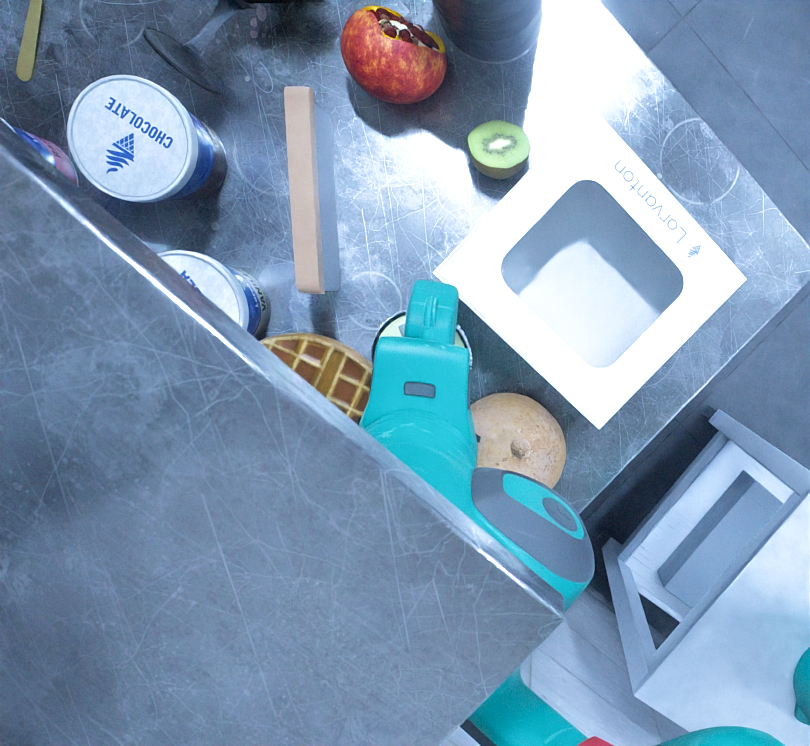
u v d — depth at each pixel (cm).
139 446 30.4
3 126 27.6
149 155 58.6
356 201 72.1
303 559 33.3
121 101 57.0
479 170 70.6
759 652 113.8
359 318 75.4
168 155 58.9
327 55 67.8
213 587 32.8
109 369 29.3
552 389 81.7
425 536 34.2
